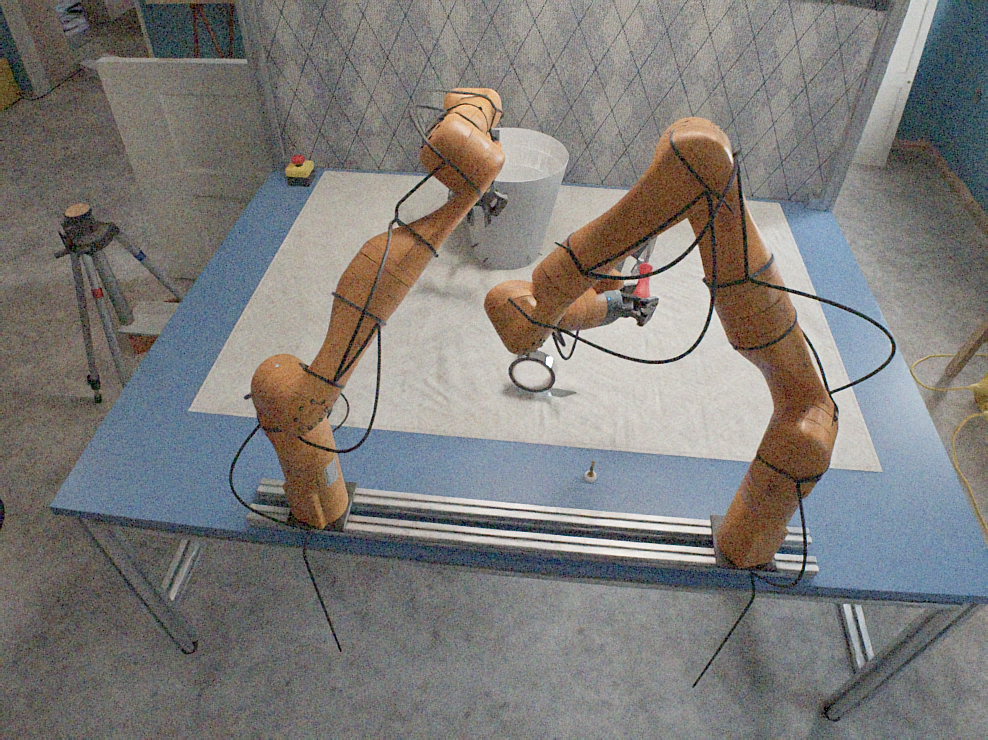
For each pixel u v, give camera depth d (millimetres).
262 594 1816
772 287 778
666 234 1848
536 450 1303
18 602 1766
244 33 1768
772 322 809
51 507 1186
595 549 1116
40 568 1844
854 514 1203
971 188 3337
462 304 1614
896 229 3214
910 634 1282
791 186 1966
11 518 1959
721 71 1753
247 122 2251
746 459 1292
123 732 1541
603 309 1025
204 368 1448
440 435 1326
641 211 764
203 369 1445
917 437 1337
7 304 2691
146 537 1931
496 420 1354
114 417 1342
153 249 2976
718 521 1150
